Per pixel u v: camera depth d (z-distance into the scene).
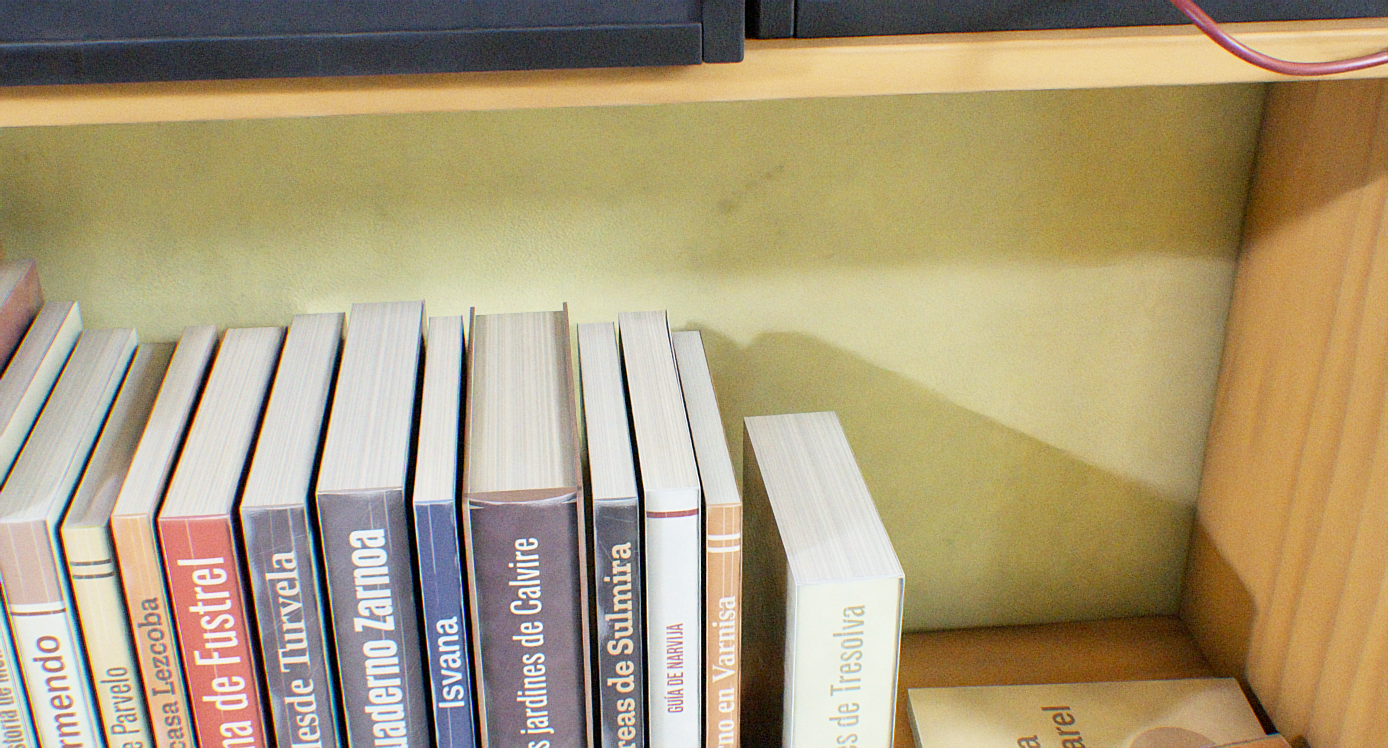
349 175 0.783
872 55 0.536
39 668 0.633
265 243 0.794
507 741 0.673
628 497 0.625
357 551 0.627
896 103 0.797
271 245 0.795
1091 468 0.911
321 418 0.670
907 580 0.934
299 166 0.778
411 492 0.650
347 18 0.501
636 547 0.636
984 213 0.830
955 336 0.862
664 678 0.675
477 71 0.510
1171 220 0.844
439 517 0.616
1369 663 0.737
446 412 0.674
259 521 0.612
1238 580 0.875
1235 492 0.873
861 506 0.706
